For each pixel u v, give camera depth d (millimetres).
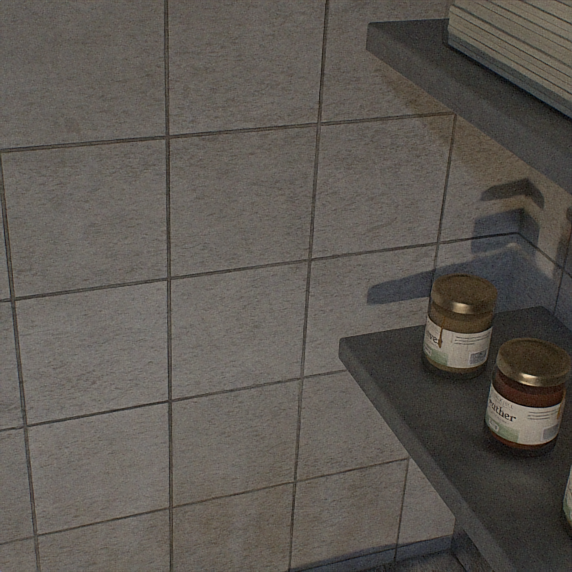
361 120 1003
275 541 1247
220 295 1043
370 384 968
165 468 1128
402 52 816
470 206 1104
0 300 956
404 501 1296
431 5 970
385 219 1072
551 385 840
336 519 1267
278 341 1099
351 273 1090
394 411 926
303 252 1054
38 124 888
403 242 1095
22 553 1113
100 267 978
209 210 990
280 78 950
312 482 1221
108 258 976
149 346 1042
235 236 1015
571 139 650
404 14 964
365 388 981
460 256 1133
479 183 1093
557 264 1083
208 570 1229
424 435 895
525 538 789
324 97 976
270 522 1228
